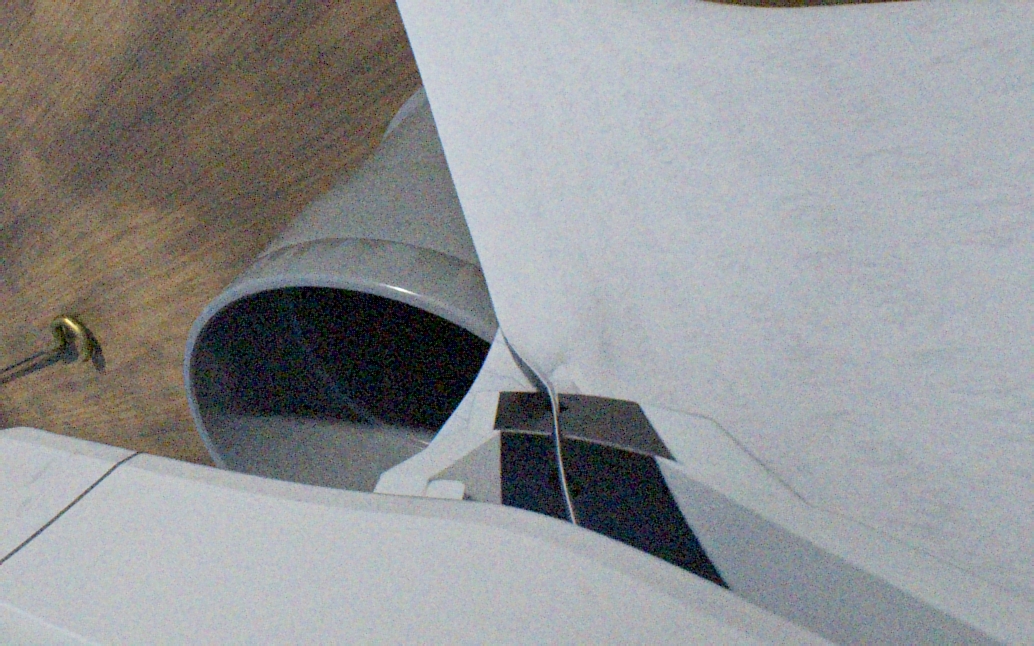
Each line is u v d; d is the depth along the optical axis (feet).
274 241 0.575
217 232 1.517
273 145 1.292
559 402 0.309
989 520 0.316
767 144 0.346
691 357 0.329
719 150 0.350
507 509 0.211
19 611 0.223
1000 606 0.230
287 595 0.201
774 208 0.338
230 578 0.218
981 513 0.316
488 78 0.418
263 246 1.436
